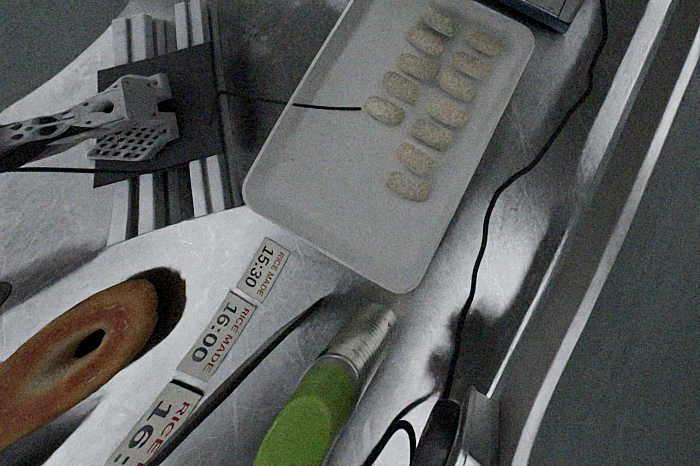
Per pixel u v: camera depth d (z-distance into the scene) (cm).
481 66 57.9
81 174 55.8
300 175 56.2
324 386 35.5
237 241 54.1
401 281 51.9
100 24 146.4
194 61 55.0
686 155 140.4
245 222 54.7
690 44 41.5
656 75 47.8
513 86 56.8
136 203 51.9
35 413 48.8
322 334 51.7
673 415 122.2
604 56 61.1
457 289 53.5
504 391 43.0
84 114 46.2
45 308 52.8
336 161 56.8
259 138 57.3
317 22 61.4
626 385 123.6
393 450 49.3
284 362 51.0
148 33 57.1
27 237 54.4
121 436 50.2
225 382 41.4
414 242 54.6
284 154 56.7
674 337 127.0
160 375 51.0
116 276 53.1
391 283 51.3
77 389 49.0
